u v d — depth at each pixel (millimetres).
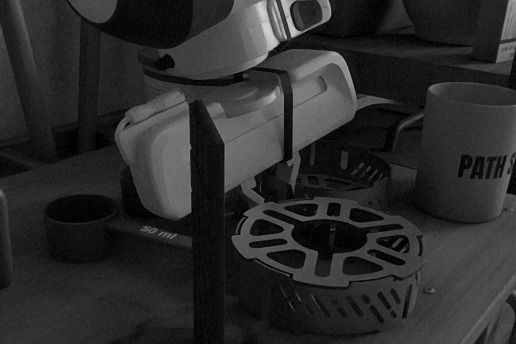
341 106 526
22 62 648
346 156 689
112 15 293
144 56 596
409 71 688
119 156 660
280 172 530
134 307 405
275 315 388
